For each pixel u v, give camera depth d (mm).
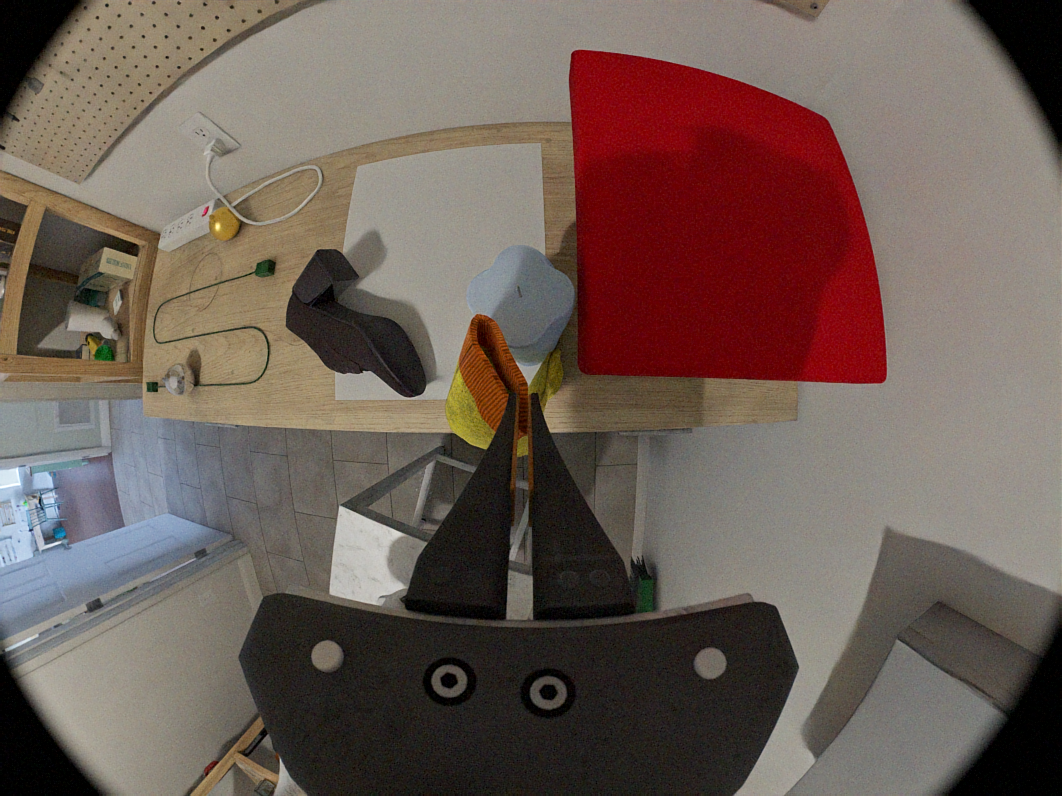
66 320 309
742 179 222
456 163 425
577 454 1312
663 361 225
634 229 226
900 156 152
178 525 1282
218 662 865
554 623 55
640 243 226
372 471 1344
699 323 224
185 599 837
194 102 204
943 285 148
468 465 1194
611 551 66
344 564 579
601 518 1307
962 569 96
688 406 412
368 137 421
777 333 221
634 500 1302
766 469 503
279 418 435
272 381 435
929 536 153
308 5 150
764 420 407
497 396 165
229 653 967
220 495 1385
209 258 445
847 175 216
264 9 121
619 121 226
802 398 414
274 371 435
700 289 224
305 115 330
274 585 1370
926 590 133
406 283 426
